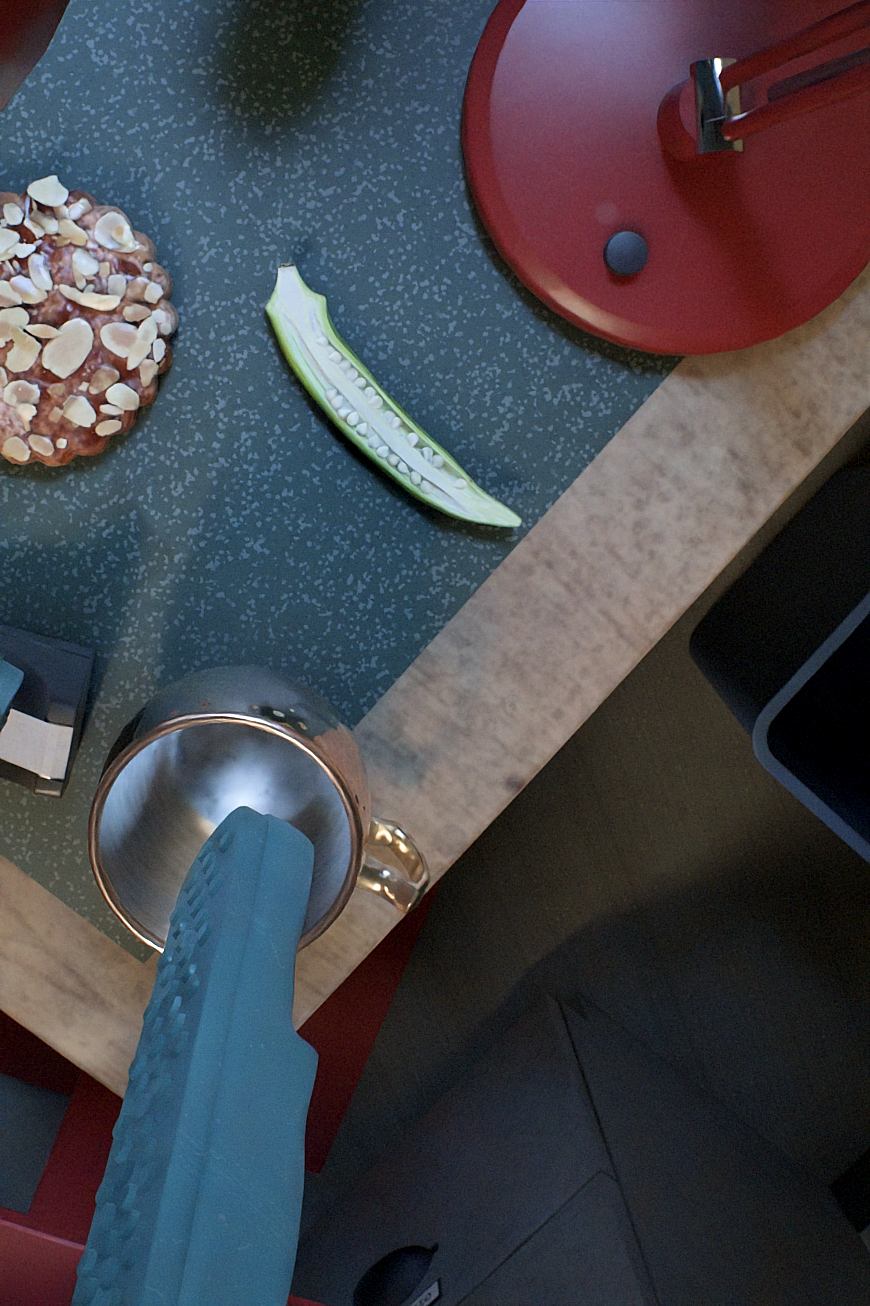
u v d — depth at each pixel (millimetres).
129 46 456
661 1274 872
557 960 1356
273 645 507
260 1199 115
